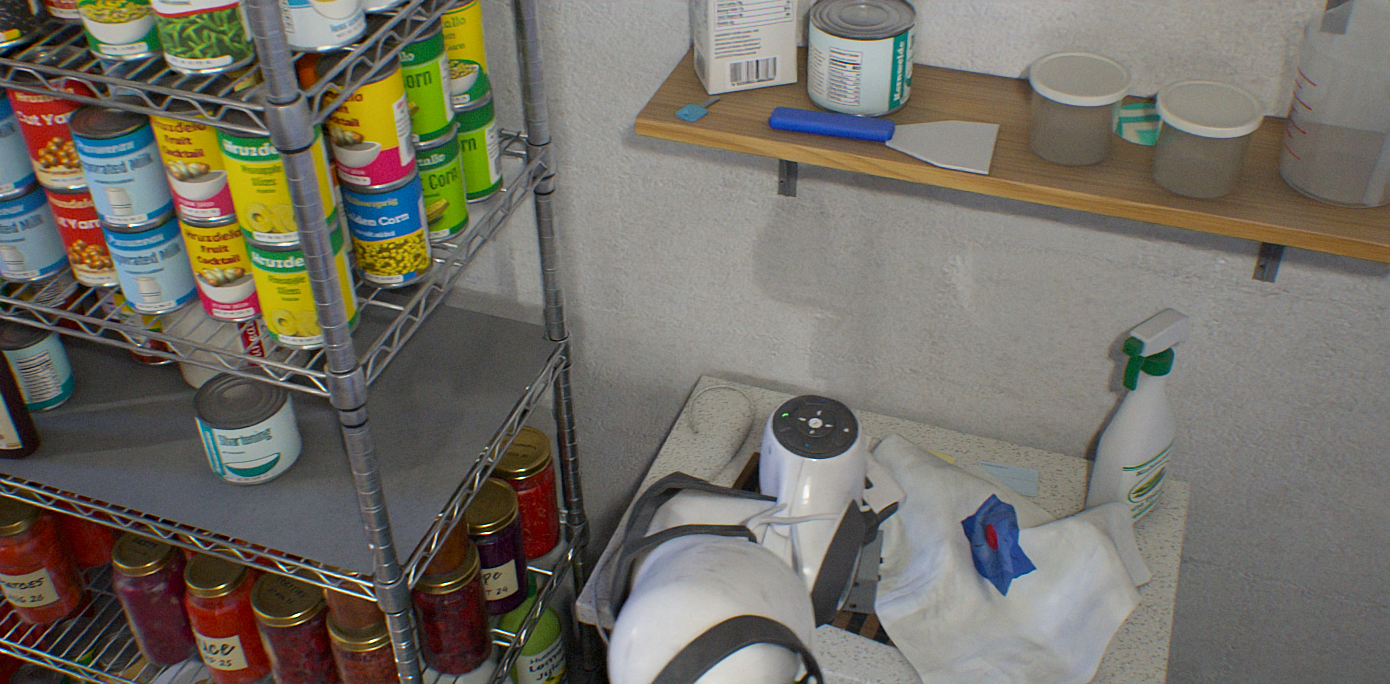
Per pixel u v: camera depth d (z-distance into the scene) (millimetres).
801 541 1088
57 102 1279
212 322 1609
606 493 2040
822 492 1098
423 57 1333
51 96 1274
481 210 1802
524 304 1874
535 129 1594
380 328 1801
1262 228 1230
